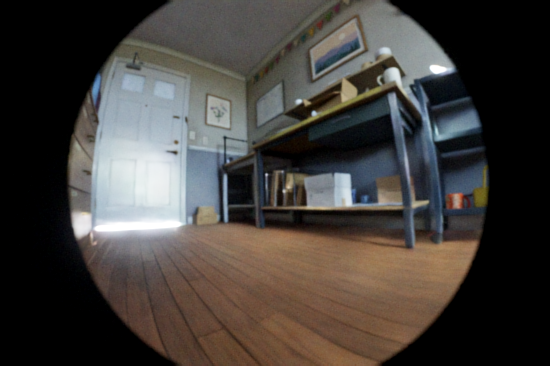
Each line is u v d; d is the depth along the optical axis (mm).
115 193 1829
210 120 2649
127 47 1951
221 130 2756
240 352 265
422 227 1156
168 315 361
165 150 2225
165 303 412
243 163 2156
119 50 1879
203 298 450
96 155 1720
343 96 1189
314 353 257
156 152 2154
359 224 1517
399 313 332
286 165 2272
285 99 2335
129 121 1980
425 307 329
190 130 2454
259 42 2372
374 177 1451
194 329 321
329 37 1804
